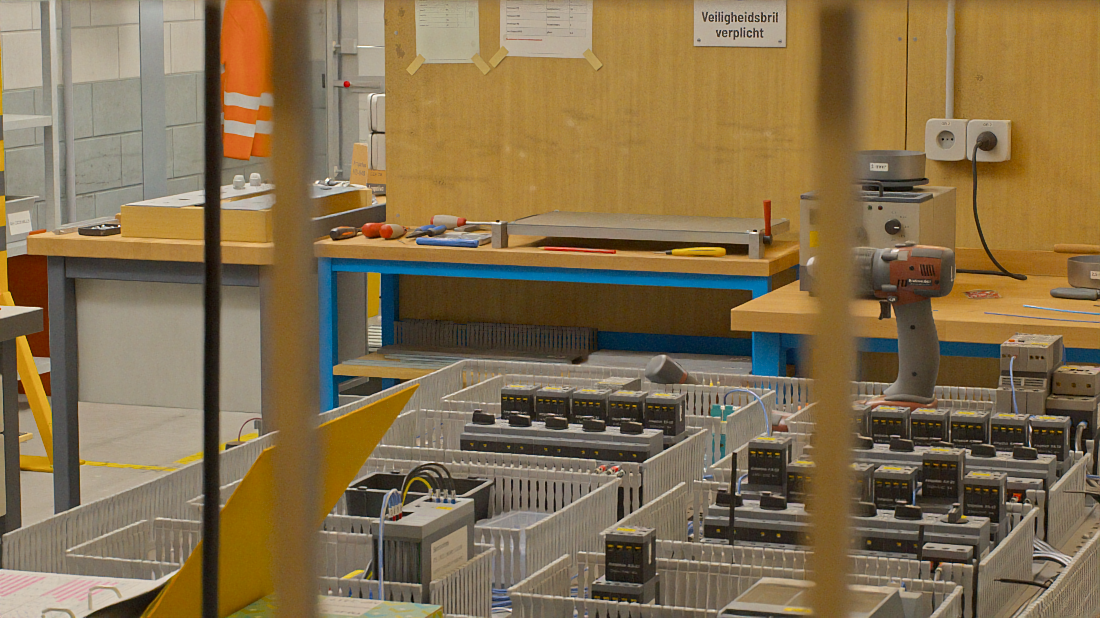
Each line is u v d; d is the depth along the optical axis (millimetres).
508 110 5922
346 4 11521
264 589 2334
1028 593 2738
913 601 2126
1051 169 5531
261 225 5691
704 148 5779
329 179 6817
